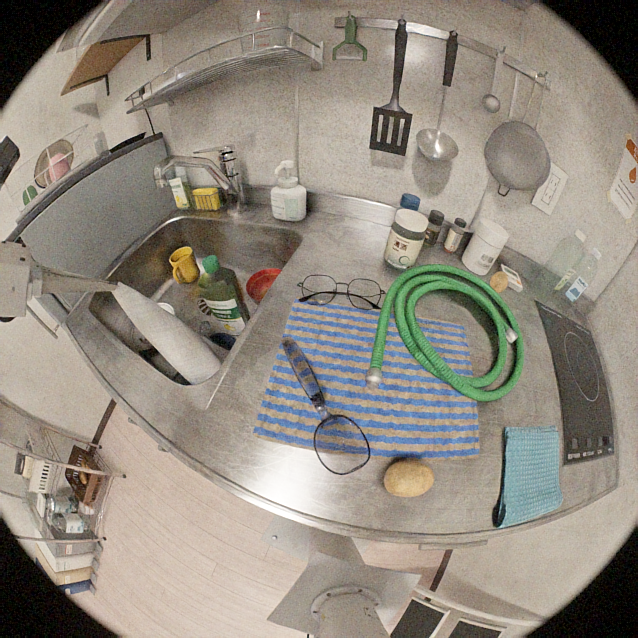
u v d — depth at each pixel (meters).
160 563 0.360
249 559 0.516
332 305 0.327
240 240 0.541
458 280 0.385
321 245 0.429
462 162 0.318
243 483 0.178
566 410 0.195
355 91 0.280
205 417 0.220
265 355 0.277
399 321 0.295
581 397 0.200
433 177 0.372
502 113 0.194
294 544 0.588
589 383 0.213
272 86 0.299
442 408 0.230
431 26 0.107
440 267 0.385
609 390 0.186
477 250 0.372
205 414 0.222
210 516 0.634
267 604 0.336
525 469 0.156
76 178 0.213
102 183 0.297
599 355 0.256
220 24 0.143
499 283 0.342
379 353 0.259
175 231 0.562
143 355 0.437
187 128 0.405
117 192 0.357
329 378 0.257
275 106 0.340
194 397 0.233
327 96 0.303
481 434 0.206
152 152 0.403
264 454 0.201
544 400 0.220
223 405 0.232
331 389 0.248
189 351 0.272
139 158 0.372
